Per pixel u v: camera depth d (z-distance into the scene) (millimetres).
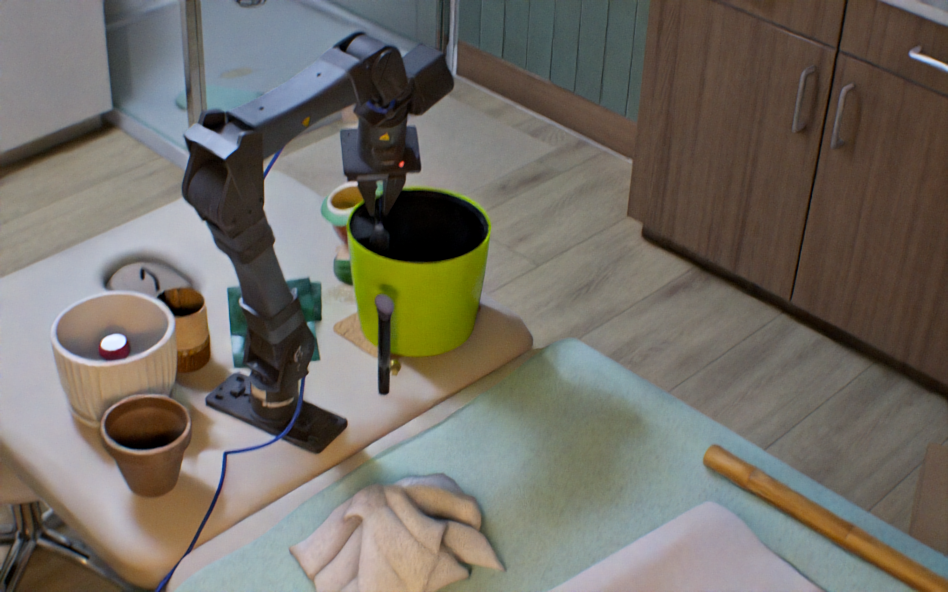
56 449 1868
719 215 3195
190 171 1684
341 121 3901
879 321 2986
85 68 3625
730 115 3058
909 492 2777
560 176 3705
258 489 1830
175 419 1812
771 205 3075
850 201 2920
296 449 1890
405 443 1901
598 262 3392
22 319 2096
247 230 1705
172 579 1706
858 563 1747
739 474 1837
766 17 2887
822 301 3078
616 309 3241
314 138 3820
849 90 2813
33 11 3434
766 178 3056
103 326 1960
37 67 3516
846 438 2905
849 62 2786
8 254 3330
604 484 1852
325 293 2178
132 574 1753
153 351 1840
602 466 1880
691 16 3025
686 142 3179
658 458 1896
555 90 3875
